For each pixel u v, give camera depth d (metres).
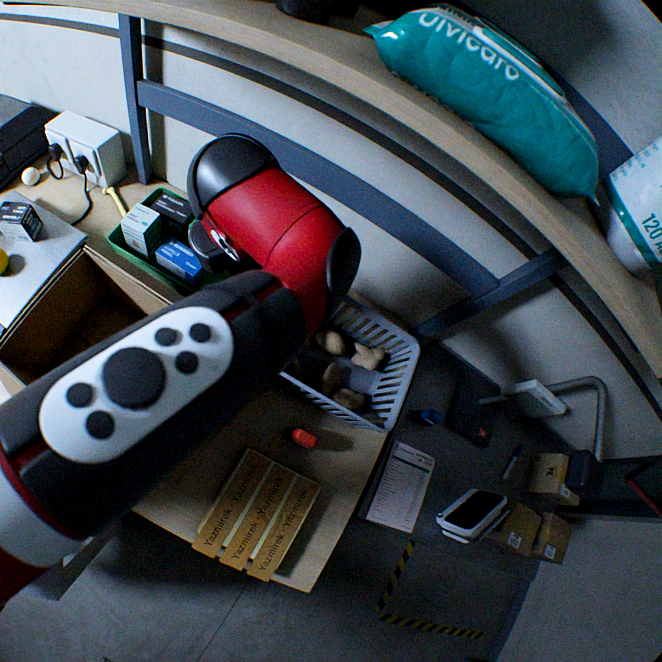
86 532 0.121
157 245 0.680
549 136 0.135
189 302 0.180
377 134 0.419
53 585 0.489
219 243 0.329
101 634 0.965
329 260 0.222
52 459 0.113
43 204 0.668
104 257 0.471
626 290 0.171
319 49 0.158
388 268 0.664
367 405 0.673
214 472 0.577
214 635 1.081
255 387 0.186
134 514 1.204
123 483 0.131
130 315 0.628
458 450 0.760
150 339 0.154
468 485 0.734
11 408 0.122
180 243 0.648
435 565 1.390
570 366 0.562
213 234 0.321
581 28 0.148
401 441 0.733
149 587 1.104
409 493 0.688
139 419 0.136
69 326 0.560
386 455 0.713
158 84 0.467
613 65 0.154
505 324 0.596
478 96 0.143
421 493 0.694
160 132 0.618
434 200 0.466
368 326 0.657
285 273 0.207
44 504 0.106
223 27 0.159
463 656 1.207
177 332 0.159
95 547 0.782
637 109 0.169
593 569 1.038
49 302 0.461
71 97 0.606
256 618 1.147
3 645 0.796
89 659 0.898
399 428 0.742
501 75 0.126
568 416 0.699
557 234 0.168
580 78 0.192
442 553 1.421
